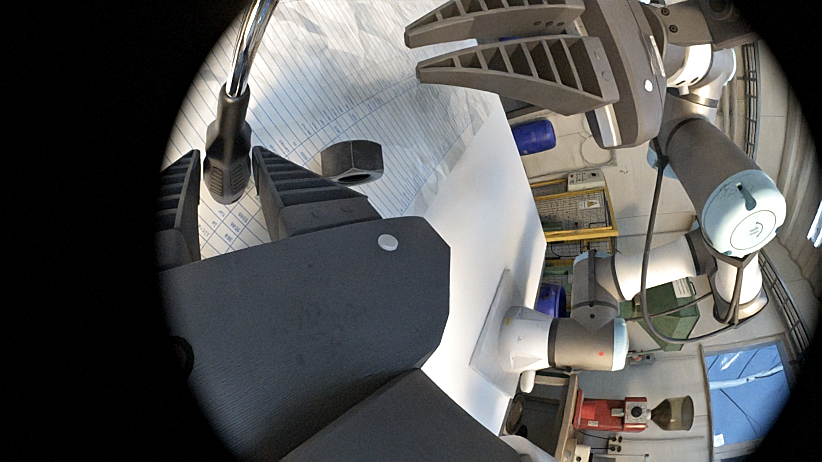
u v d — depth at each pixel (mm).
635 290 333
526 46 70
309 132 127
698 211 123
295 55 103
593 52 74
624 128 95
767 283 1191
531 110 2115
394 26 194
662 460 798
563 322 348
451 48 310
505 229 445
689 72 91
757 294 144
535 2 67
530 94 88
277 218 51
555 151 2333
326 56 128
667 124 162
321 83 130
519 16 69
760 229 80
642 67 76
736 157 89
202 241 63
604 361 285
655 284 312
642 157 2006
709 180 105
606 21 67
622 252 2487
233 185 61
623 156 2086
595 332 307
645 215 2400
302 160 125
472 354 303
